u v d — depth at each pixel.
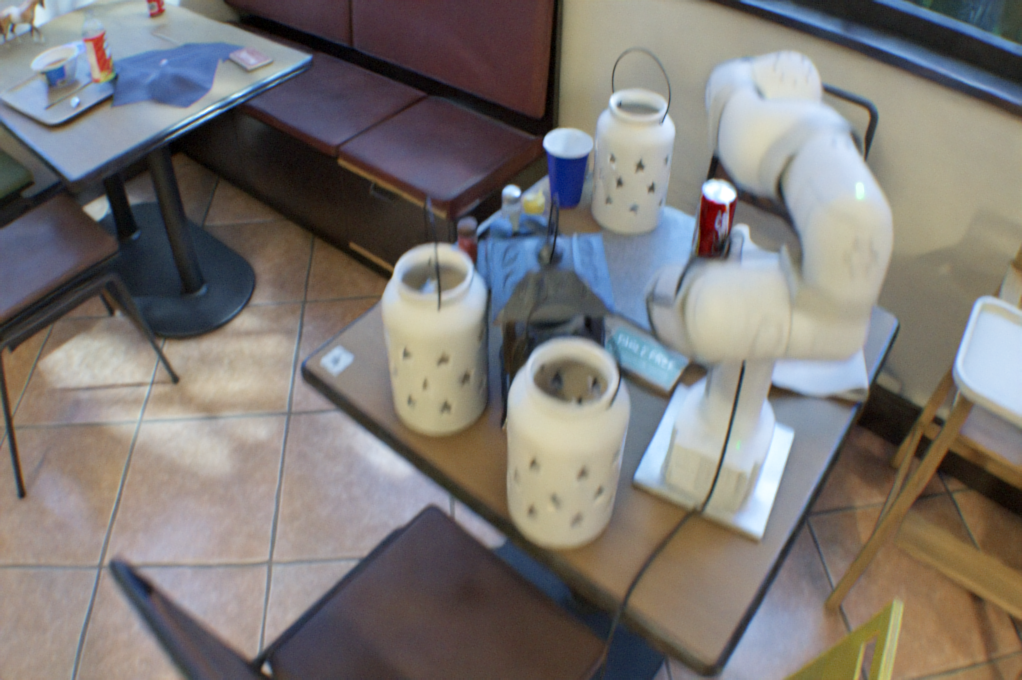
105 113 1.822
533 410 0.847
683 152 2.031
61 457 1.959
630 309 1.253
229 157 2.755
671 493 0.982
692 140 1.993
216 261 2.536
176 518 1.830
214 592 1.687
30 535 1.774
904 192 1.654
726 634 0.850
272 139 2.481
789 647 1.578
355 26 2.536
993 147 1.458
